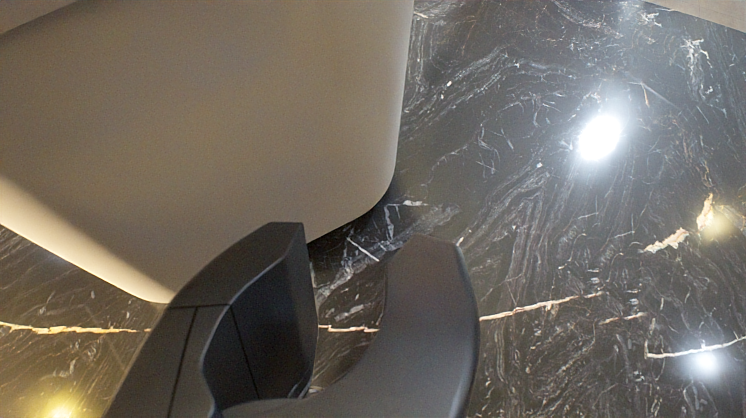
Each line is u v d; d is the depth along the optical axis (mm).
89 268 210
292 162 209
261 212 230
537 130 361
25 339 277
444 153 350
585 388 260
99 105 129
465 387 91
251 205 220
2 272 302
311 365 174
